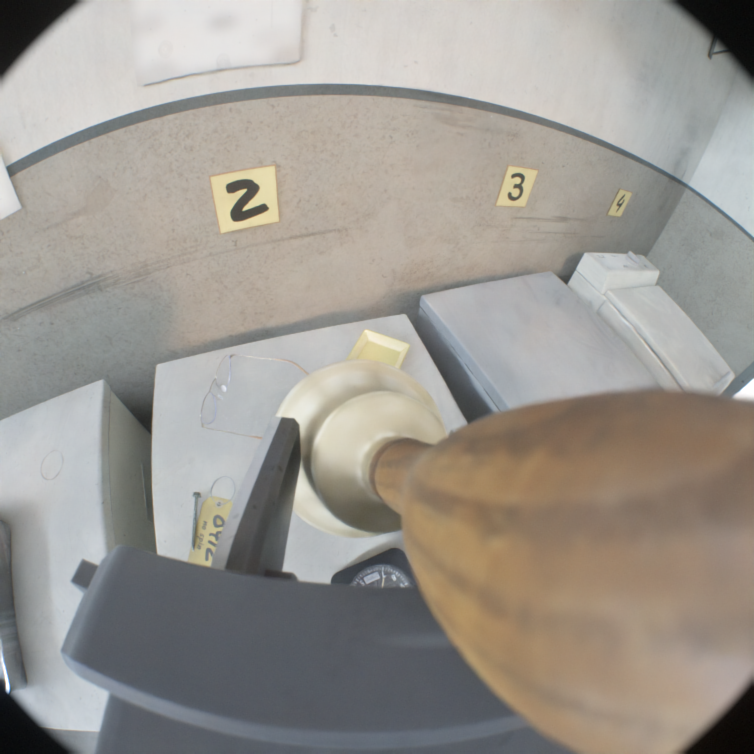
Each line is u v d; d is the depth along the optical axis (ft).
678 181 2.479
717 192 2.251
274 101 1.061
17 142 0.569
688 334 2.350
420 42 1.009
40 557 0.871
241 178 1.283
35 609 0.716
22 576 0.779
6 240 0.819
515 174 1.846
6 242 0.825
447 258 2.298
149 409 2.182
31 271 1.012
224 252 1.565
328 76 1.048
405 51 1.036
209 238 1.461
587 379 1.884
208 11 0.610
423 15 0.889
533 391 1.772
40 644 0.627
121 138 0.866
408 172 1.620
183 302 1.674
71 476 1.148
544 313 2.240
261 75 0.941
